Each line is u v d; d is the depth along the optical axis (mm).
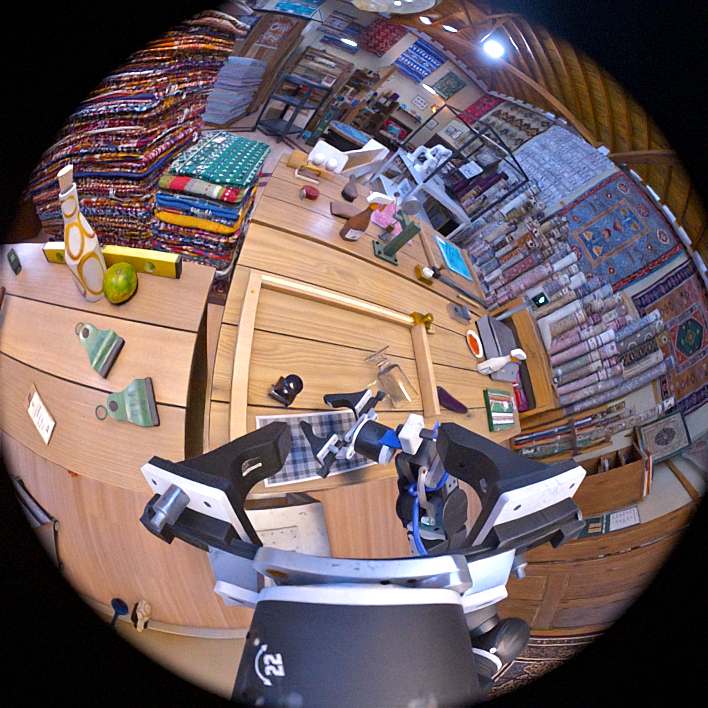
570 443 1958
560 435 2109
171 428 284
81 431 162
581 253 2204
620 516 621
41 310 120
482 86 3009
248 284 453
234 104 1474
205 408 996
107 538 328
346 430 514
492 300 2556
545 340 1986
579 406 1907
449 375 830
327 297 603
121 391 225
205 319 567
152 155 420
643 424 1153
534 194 2730
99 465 168
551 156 2279
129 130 224
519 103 2448
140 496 598
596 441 1764
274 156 2089
